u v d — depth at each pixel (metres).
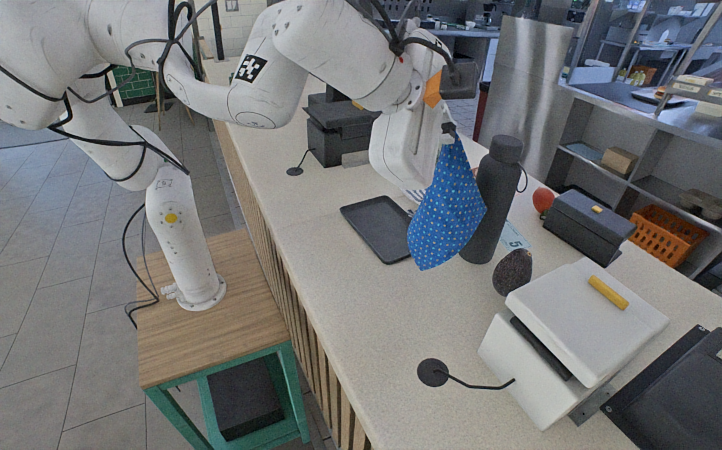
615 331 0.369
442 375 0.470
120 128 0.524
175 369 0.645
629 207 1.987
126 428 1.146
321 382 0.840
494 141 0.535
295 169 0.938
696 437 0.344
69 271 1.771
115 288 1.697
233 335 0.724
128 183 0.562
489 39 4.338
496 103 2.526
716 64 1.604
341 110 0.936
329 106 0.961
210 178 2.655
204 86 0.321
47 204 2.294
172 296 0.762
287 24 0.275
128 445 1.100
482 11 4.564
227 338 0.716
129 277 1.769
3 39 0.294
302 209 0.789
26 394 1.219
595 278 0.423
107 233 2.060
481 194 0.578
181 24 0.360
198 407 1.238
